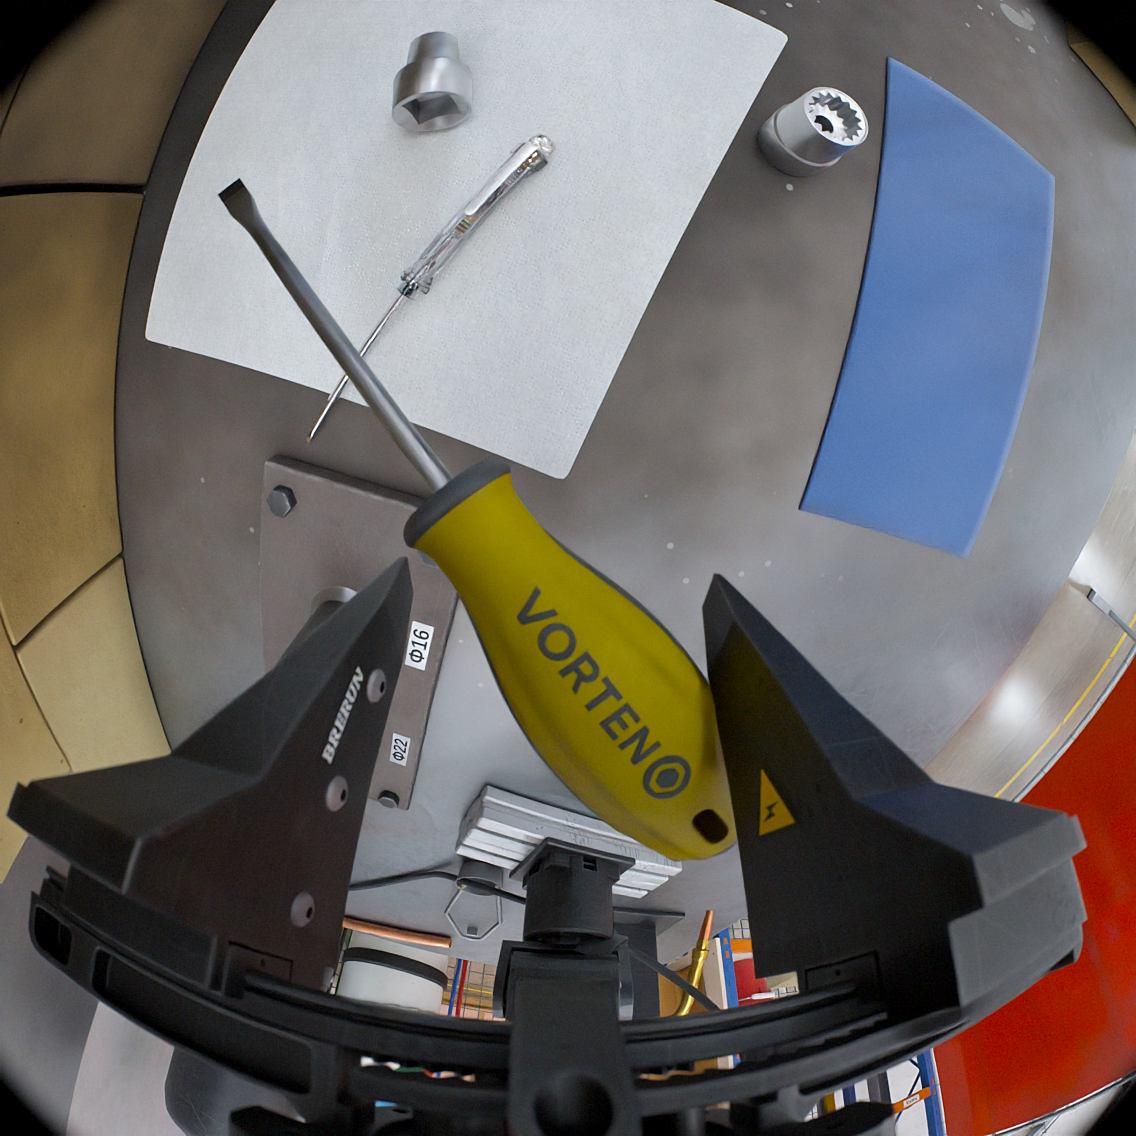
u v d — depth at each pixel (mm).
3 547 124
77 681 205
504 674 92
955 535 216
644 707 87
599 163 143
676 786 89
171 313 166
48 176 57
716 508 219
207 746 51
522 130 136
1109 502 937
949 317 159
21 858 187
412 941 499
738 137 133
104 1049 201
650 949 424
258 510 225
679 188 147
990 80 76
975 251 138
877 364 177
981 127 97
